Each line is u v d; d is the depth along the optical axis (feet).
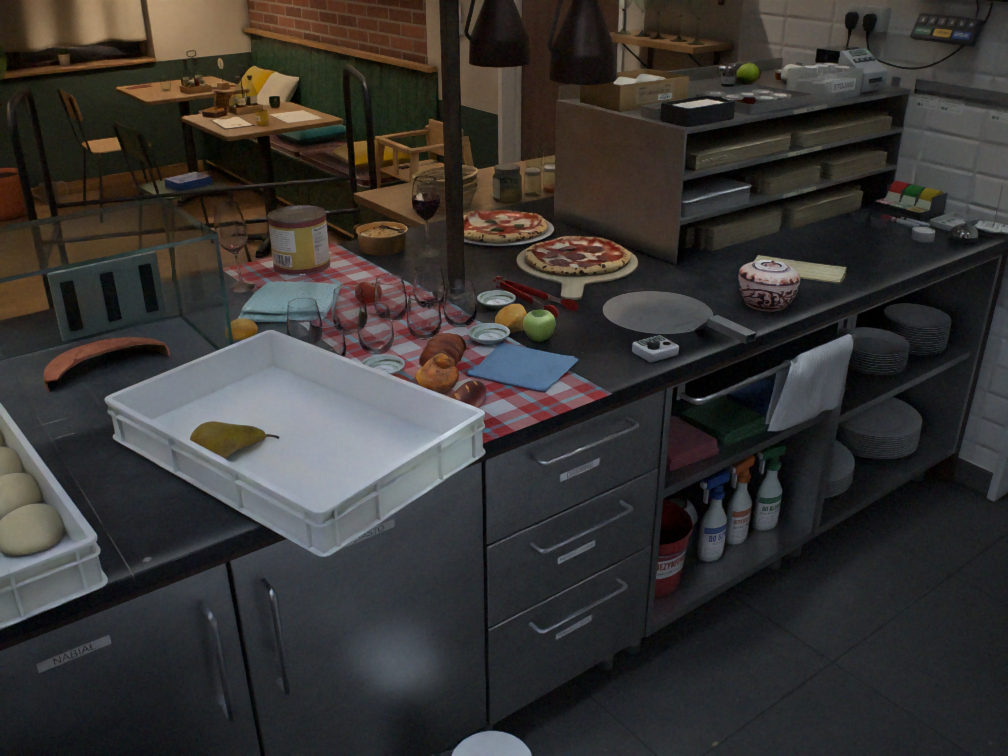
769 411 7.594
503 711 7.036
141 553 4.756
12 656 4.455
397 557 5.783
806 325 7.470
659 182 8.424
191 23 22.198
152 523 4.989
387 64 18.300
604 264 8.230
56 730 4.749
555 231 9.434
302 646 5.572
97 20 21.242
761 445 8.020
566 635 7.172
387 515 4.987
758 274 7.435
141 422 5.403
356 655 5.874
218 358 6.214
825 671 8.089
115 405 5.551
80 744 4.867
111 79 21.567
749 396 8.511
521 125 16.037
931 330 9.594
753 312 7.545
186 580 4.908
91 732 4.883
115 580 4.562
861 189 10.664
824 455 8.637
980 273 9.629
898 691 7.864
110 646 4.769
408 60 17.684
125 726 5.001
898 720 7.579
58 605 4.352
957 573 9.261
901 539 9.776
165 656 4.999
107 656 4.779
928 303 10.207
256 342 6.437
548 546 6.644
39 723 4.674
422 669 6.303
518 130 16.030
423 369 6.343
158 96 19.650
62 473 5.433
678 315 7.486
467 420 5.371
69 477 5.395
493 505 6.141
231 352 6.287
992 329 9.901
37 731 4.683
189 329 7.294
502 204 10.524
